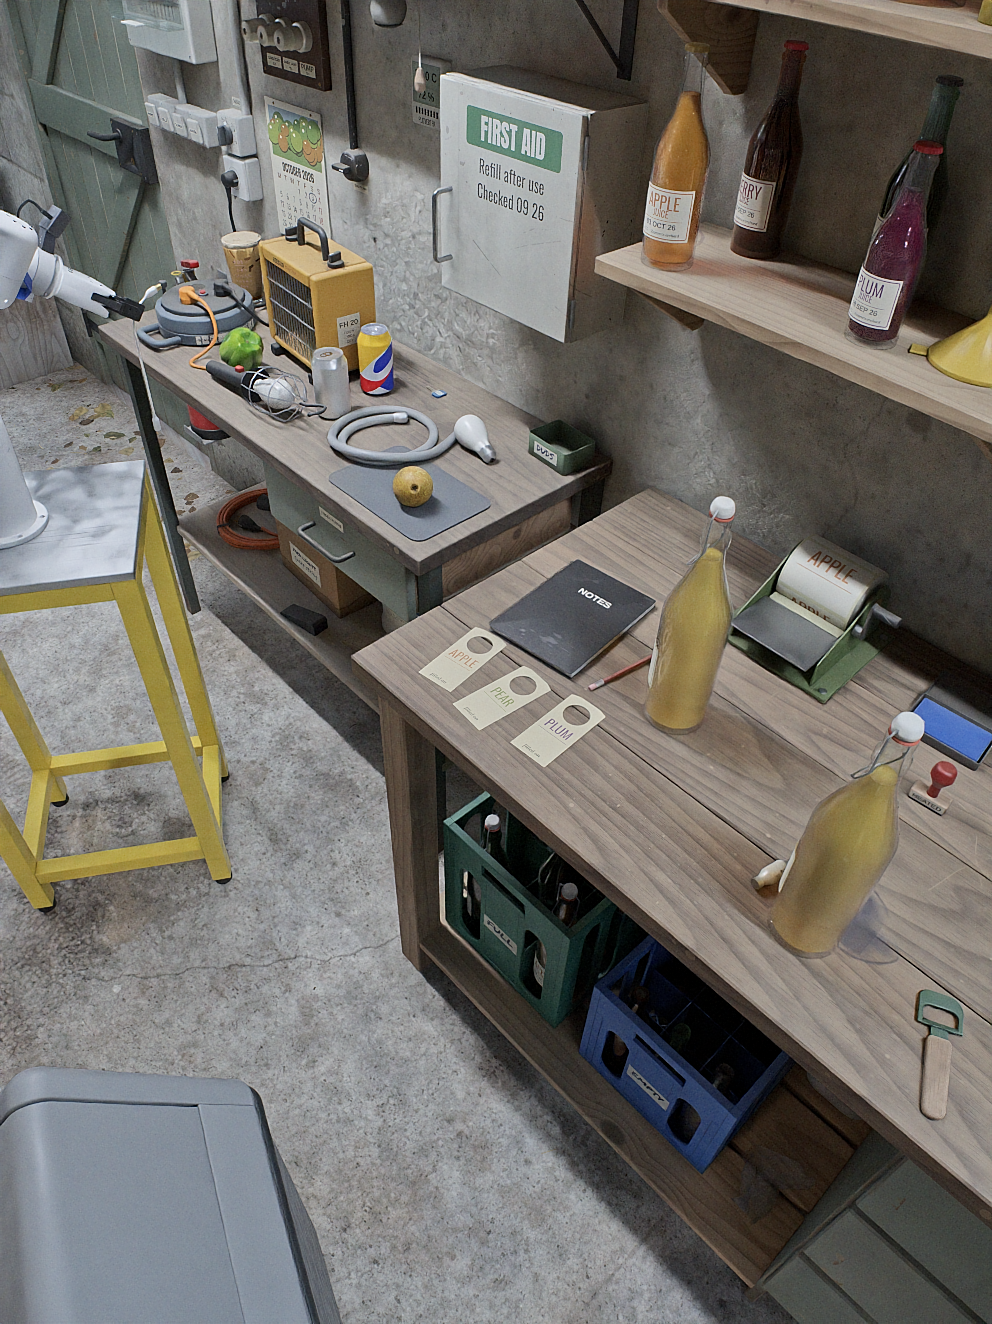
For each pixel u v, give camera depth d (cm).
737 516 150.4
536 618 131.6
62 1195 77.7
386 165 172.6
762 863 104.4
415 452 159.8
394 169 171.5
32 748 194.5
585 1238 149.8
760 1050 159.6
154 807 210.1
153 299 287.0
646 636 131.4
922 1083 86.6
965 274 106.0
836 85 106.3
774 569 143.6
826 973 94.7
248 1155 96.3
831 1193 132.5
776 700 123.1
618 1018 140.8
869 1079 86.8
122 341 193.6
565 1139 161.3
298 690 238.4
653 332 145.1
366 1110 163.8
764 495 144.2
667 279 111.4
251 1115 100.5
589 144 121.5
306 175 192.0
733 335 134.3
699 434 148.1
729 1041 151.2
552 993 155.7
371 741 226.8
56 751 220.8
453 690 122.4
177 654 185.7
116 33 227.2
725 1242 139.4
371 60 161.8
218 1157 93.2
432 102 152.8
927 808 110.7
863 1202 99.1
